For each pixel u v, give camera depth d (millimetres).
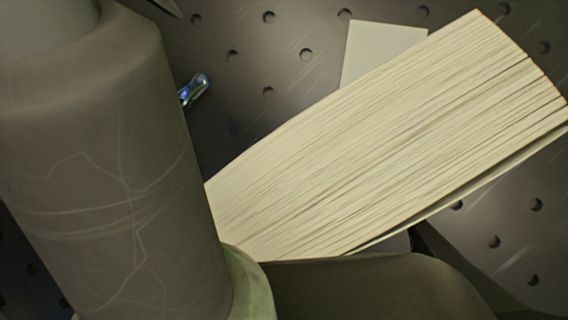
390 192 129
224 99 473
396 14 450
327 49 459
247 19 465
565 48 436
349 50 448
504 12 450
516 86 130
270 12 469
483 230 456
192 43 473
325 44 459
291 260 51
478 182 135
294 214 130
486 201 454
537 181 447
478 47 132
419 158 129
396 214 128
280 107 468
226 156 478
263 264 52
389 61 133
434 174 129
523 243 453
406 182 129
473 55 131
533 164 447
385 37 444
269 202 131
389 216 128
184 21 472
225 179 133
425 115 131
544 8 435
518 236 453
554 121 128
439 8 445
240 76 470
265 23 463
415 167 129
